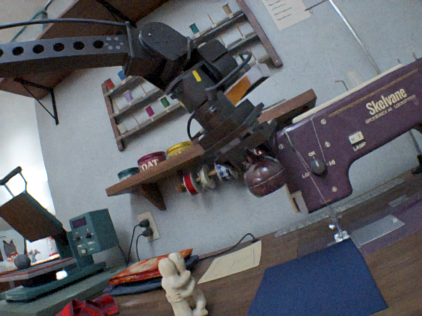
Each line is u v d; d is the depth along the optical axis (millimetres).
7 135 2650
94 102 1136
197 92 344
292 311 261
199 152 754
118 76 1098
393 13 698
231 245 820
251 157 367
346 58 752
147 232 906
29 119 2578
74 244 897
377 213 451
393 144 667
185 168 897
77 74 1213
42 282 695
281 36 845
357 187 695
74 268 929
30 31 1084
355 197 675
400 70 357
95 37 320
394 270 231
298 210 403
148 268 656
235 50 904
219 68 370
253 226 802
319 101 773
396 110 354
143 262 741
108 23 321
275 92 832
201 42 961
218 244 838
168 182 939
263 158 357
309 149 404
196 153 757
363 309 196
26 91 1186
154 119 938
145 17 1087
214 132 350
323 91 772
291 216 761
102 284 691
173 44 350
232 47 910
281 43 843
